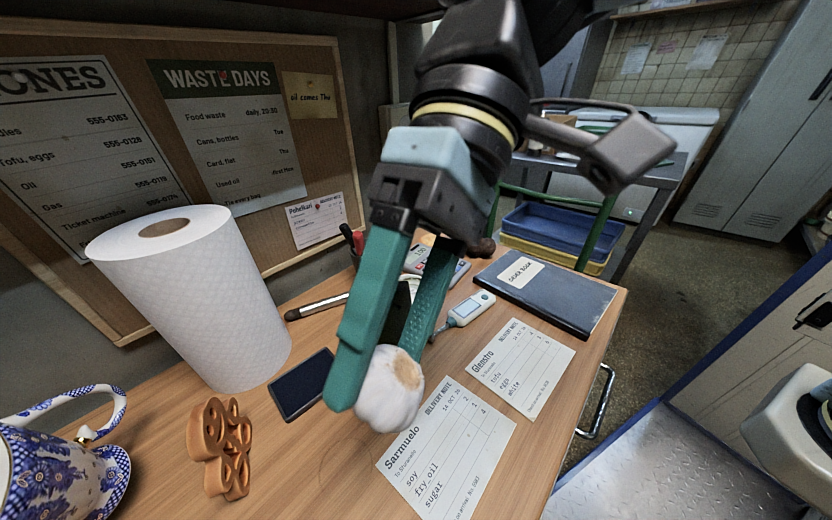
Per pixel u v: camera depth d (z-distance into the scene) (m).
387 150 0.129
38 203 0.261
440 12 0.405
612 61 2.320
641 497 0.723
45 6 0.232
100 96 0.264
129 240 0.253
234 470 0.256
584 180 2.342
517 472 0.275
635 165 0.106
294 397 0.342
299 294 0.553
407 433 0.308
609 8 0.142
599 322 0.431
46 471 0.187
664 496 0.722
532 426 0.310
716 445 0.812
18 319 0.289
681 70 2.085
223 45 0.315
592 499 0.724
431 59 0.135
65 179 0.267
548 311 0.438
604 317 0.439
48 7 0.233
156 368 0.408
